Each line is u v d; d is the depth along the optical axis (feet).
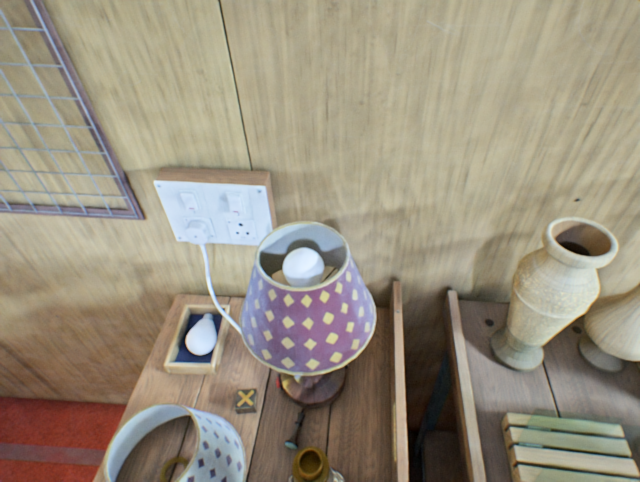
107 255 3.242
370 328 2.227
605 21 1.796
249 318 2.125
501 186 2.422
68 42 2.091
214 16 1.928
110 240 3.113
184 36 2.005
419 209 2.603
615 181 2.331
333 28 1.908
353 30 1.905
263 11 1.890
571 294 2.112
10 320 4.079
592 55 1.891
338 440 2.591
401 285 3.148
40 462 4.913
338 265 2.493
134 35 2.029
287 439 2.603
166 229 2.968
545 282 2.148
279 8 1.874
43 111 2.385
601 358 2.678
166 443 2.614
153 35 2.019
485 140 2.225
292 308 1.895
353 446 2.566
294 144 2.358
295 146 2.366
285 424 2.664
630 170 2.275
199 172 2.476
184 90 2.198
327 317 1.946
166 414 2.553
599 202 2.438
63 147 2.548
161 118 2.332
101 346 4.295
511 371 2.698
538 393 2.600
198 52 2.050
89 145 2.516
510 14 1.806
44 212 2.891
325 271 3.123
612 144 2.179
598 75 1.948
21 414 5.298
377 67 2.009
